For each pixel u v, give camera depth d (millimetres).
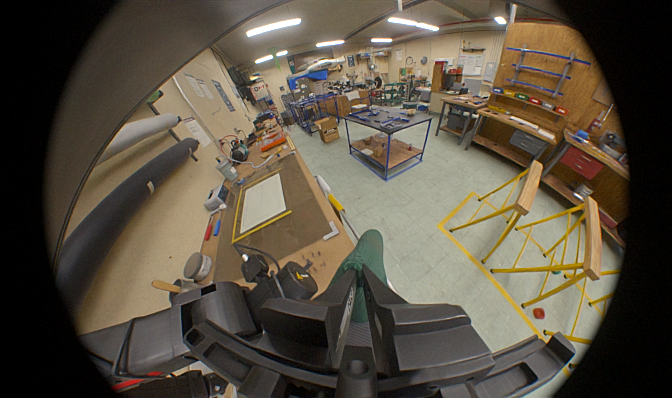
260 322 108
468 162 1641
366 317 186
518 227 806
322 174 2199
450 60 3231
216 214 663
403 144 1971
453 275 841
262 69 4096
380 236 238
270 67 4178
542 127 778
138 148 297
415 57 4399
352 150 2544
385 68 6041
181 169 553
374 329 54
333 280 119
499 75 991
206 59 1171
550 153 791
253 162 1051
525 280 546
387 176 1821
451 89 2786
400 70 3852
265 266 216
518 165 1315
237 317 85
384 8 2014
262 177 791
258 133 2569
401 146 1940
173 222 412
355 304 136
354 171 2062
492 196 1167
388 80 6636
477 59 2452
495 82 1100
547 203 795
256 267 205
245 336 84
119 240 168
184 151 482
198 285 333
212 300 84
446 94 2431
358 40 4575
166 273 290
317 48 4333
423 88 3065
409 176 1725
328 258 372
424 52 3902
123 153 226
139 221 257
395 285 935
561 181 682
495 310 542
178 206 469
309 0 1439
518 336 340
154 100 332
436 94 2664
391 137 2103
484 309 586
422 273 936
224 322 74
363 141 2281
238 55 2815
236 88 2374
